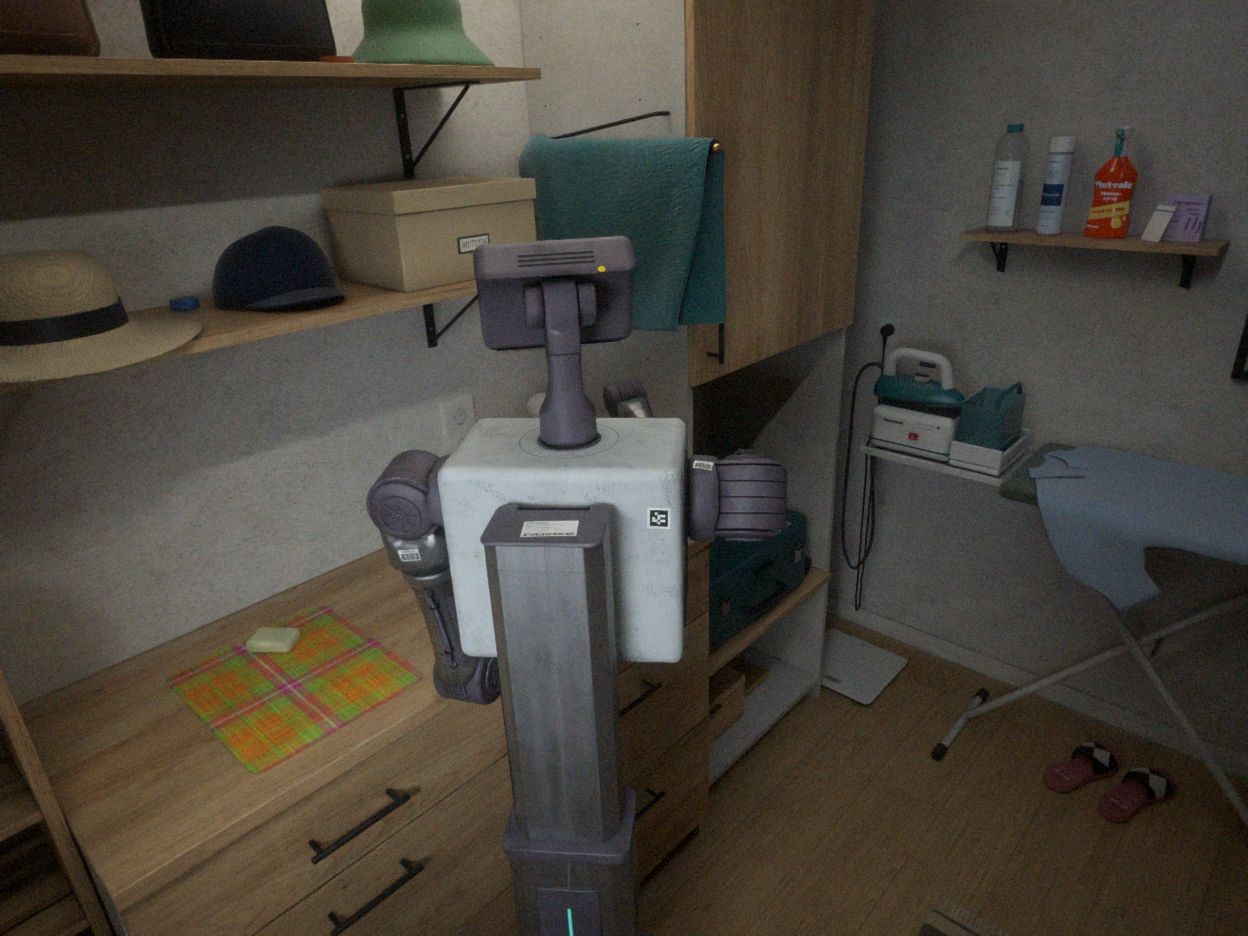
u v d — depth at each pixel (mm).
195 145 1295
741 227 1664
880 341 2562
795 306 1895
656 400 1765
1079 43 1976
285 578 1595
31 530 1254
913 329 2490
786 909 1927
